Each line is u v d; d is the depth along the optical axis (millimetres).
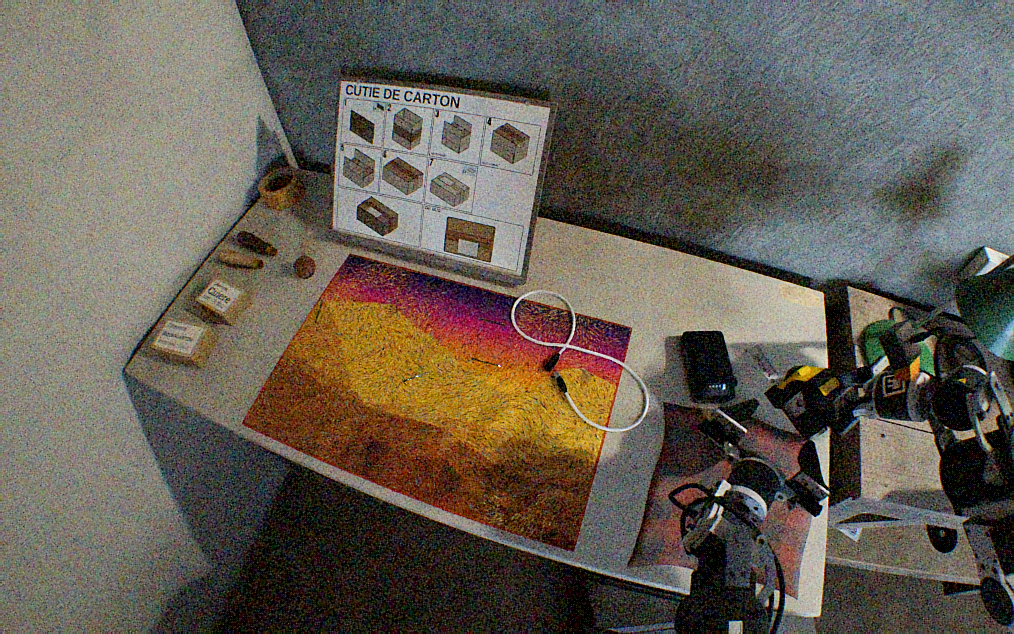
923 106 578
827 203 782
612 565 599
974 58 490
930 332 420
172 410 869
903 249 796
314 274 858
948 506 624
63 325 578
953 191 663
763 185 800
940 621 1150
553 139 857
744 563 376
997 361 795
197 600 992
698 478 673
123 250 675
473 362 768
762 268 961
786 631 792
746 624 348
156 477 838
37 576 531
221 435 1043
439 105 764
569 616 1197
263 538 1244
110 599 704
